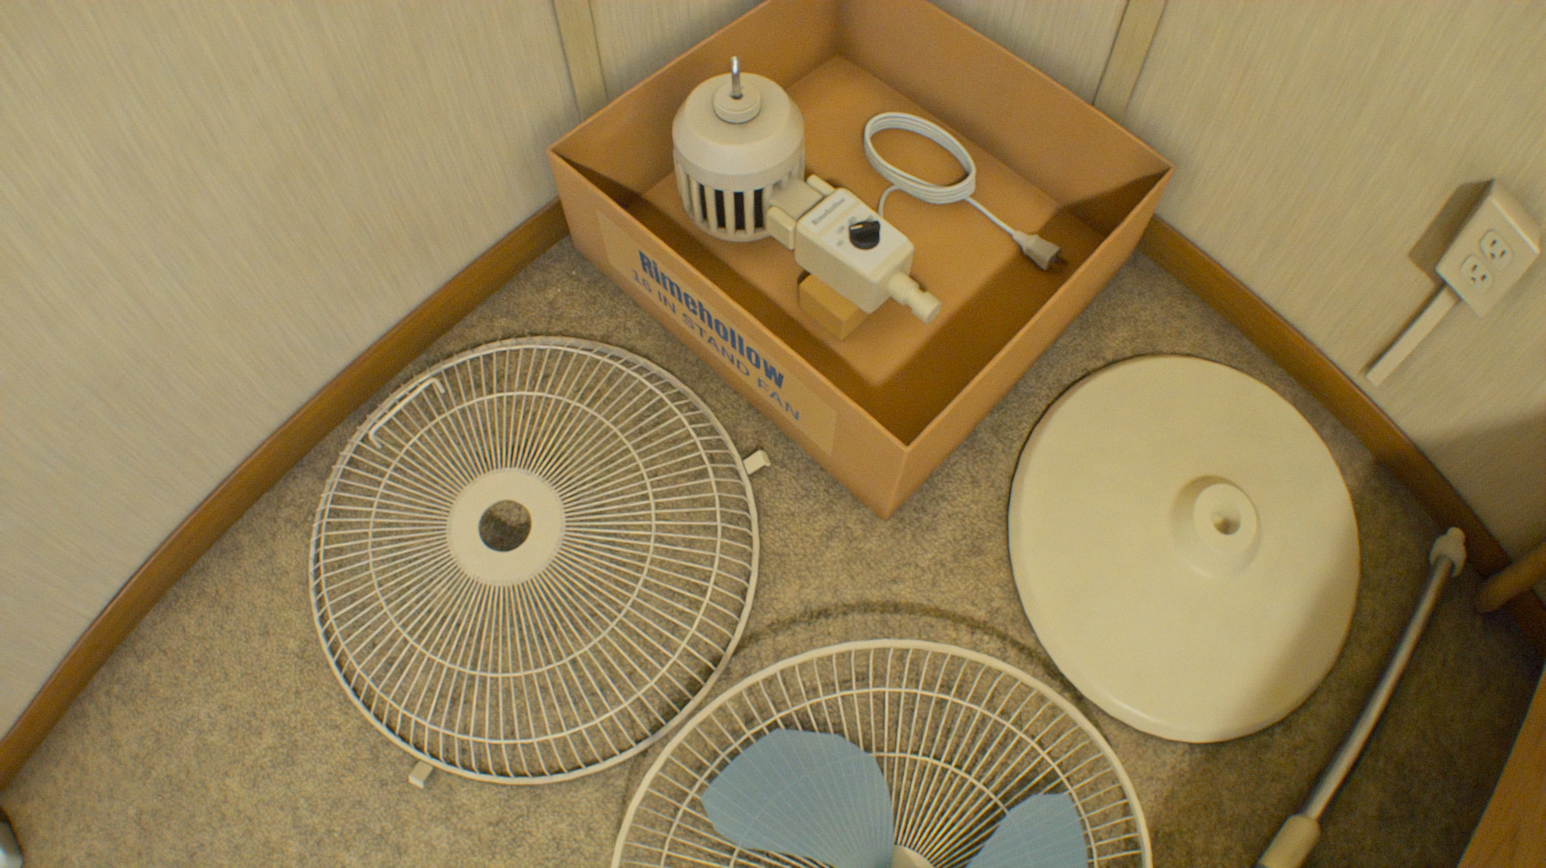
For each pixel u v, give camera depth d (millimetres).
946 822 727
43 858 661
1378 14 538
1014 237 967
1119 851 708
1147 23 749
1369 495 844
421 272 853
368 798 732
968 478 861
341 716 765
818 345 919
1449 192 589
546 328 936
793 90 1070
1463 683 742
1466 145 540
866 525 843
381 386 906
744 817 733
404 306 866
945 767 748
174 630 793
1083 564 795
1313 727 743
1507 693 728
